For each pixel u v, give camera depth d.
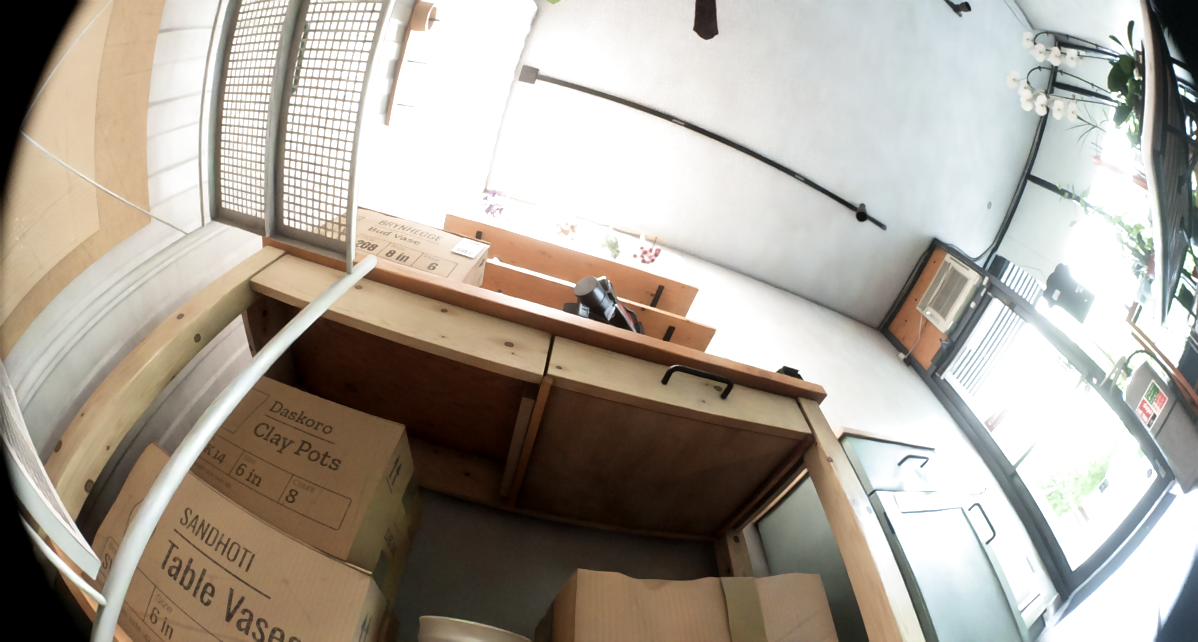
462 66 1.287
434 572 0.572
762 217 2.593
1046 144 1.824
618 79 2.111
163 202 0.278
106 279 0.181
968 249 2.649
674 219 2.610
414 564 0.568
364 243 0.635
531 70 2.053
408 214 1.382
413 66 0.940
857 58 1.925
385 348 0.632
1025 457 1.363
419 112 1.120
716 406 0.596
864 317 3.043
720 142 2.322
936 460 0.759
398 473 0.421
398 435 0.422
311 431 0.371
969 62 1.742
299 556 0.245
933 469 0.718
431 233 0.763
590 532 0.772
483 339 0.542
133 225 0.220
